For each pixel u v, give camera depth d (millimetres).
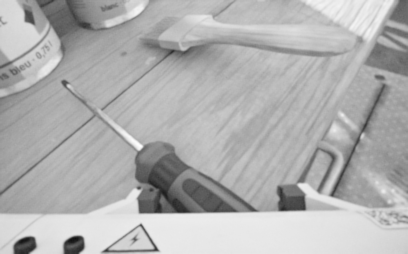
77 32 327
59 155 189
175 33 231
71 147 192
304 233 67
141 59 256
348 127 1066
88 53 285
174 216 83
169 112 199
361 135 1034
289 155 155
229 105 192
